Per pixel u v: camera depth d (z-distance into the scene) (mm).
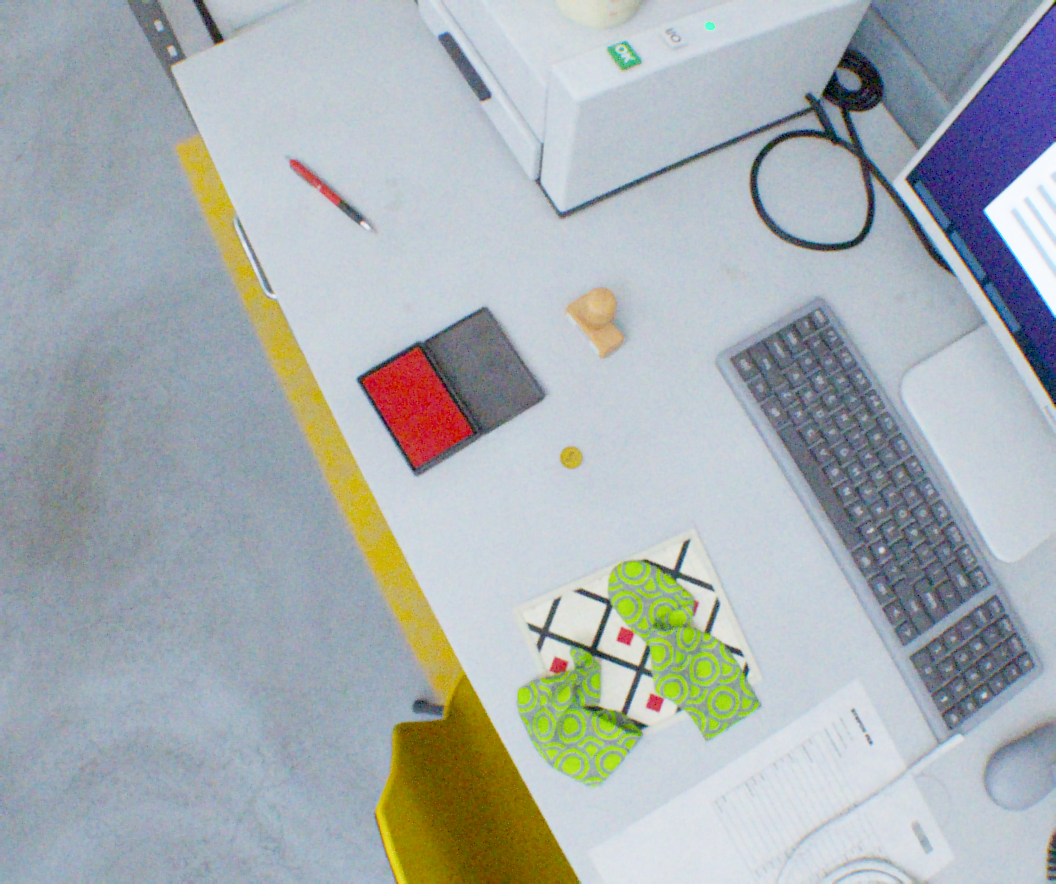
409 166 826
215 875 1324
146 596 1438
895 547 722
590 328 763
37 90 1701
